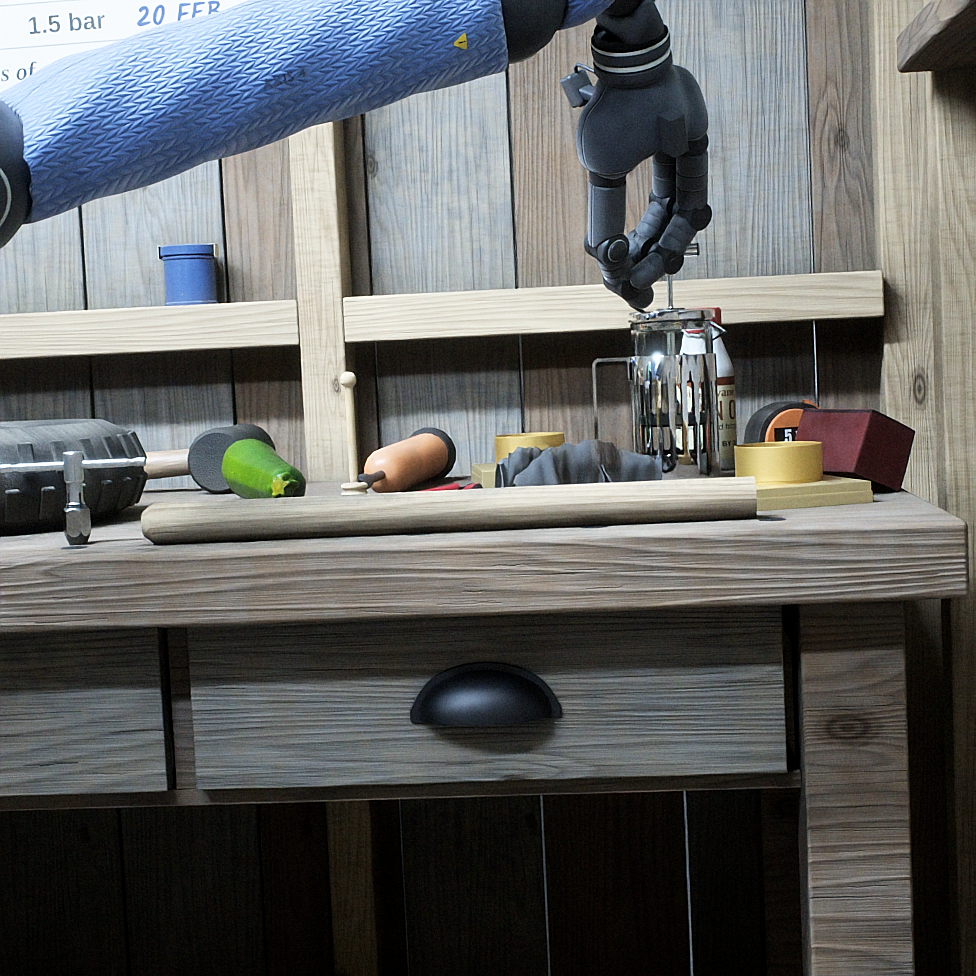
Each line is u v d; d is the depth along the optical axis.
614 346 1.805
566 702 1.211
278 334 1.757
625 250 1.400
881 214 1.733
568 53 1.785
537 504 1.196
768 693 1.201
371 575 1.156
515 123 1.794
